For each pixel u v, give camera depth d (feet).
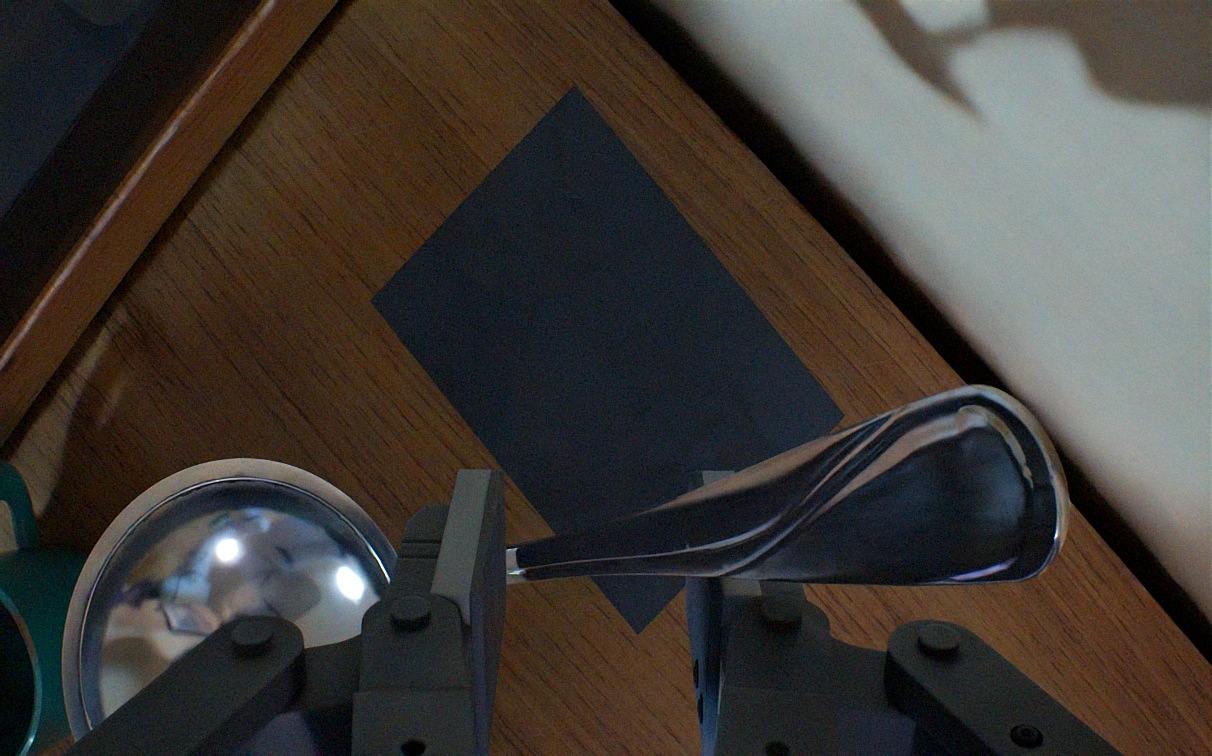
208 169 1.748
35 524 1.675
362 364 1.731
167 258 1.745
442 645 0.444
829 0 1.223
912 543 0.391
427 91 1.743
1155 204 0.949
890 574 0.404
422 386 1.728
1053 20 0.871
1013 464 0.345
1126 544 1.876
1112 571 1.691
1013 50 0.964
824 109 1.522
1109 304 1.199
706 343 1.718
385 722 0.373
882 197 1.604
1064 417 1.650
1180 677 1.682
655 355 1.719
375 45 1.747
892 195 1.559
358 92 1.745
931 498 0.378
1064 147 1.019
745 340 1.717
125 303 1.744
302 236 1.740
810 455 0.423
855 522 0.412
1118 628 1.688
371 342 1.732
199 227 1.745
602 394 1.719
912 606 1.698
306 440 1.730
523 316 1.726
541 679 1.709
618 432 1.717
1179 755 1.678
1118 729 1.682
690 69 1.945
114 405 1.739
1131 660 1.685
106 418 1.739
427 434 1.725
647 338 1.720
